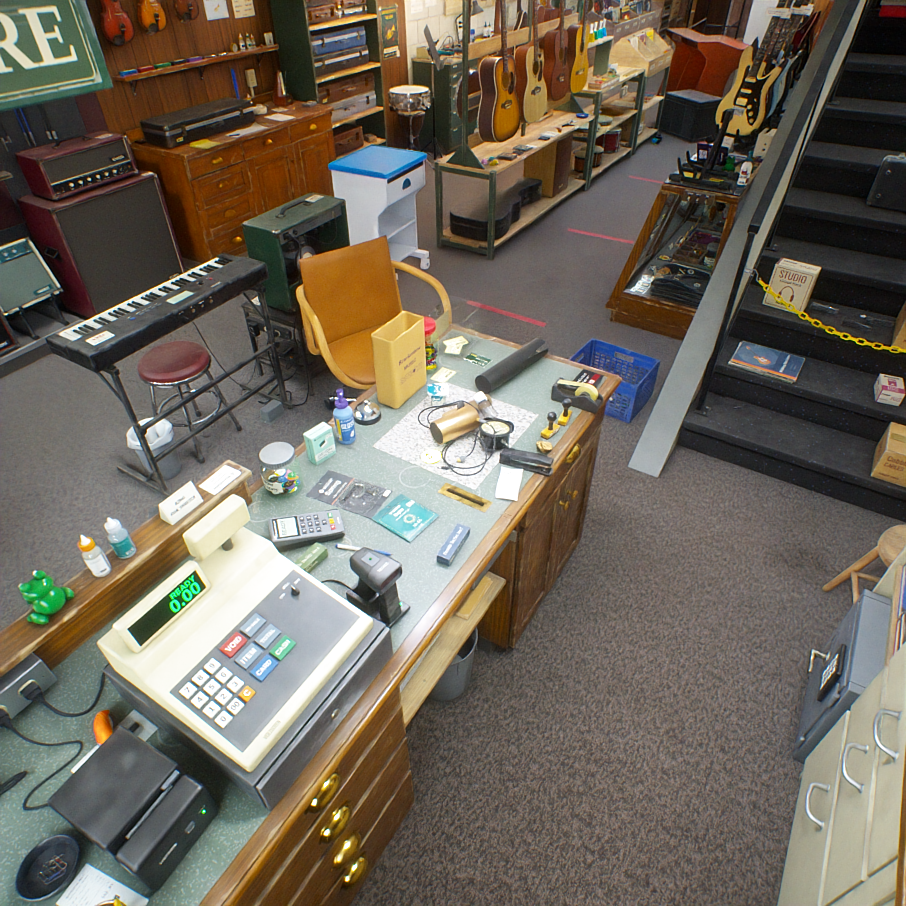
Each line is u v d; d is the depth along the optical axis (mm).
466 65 4108
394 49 6214
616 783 1973
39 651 1238
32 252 3783
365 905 1736
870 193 3245
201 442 3253
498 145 4917
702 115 7031
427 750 2059
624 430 3295
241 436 3288
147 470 3004
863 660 1792
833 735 1733
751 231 2543
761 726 2104
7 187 3801
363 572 1258
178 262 4436
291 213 3196
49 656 1262
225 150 4352
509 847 1841
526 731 2103
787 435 2979
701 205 5257
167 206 4502
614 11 9340
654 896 1745
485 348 2190
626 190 6029
